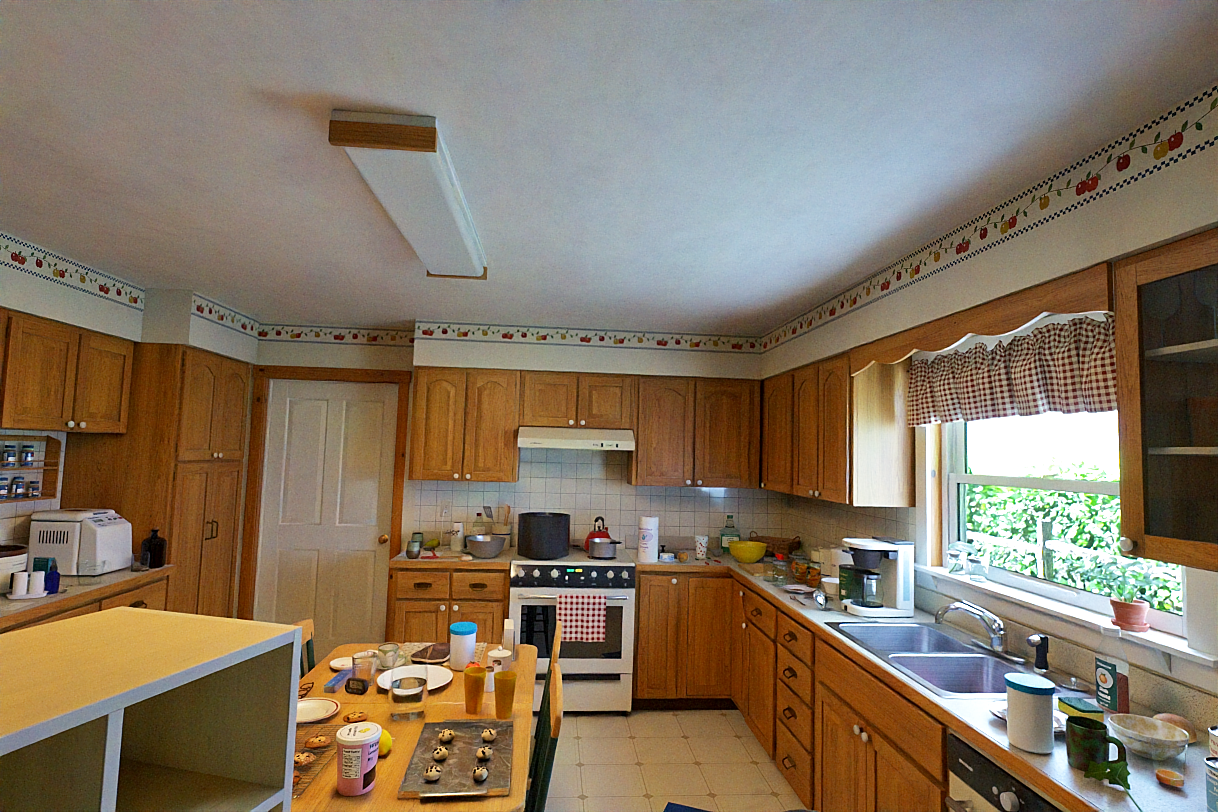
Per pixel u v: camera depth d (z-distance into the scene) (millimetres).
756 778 3158
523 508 4483
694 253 2658
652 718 3836
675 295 3370
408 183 1832
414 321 4285
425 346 4169
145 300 3546
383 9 1228
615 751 3399
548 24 1257
